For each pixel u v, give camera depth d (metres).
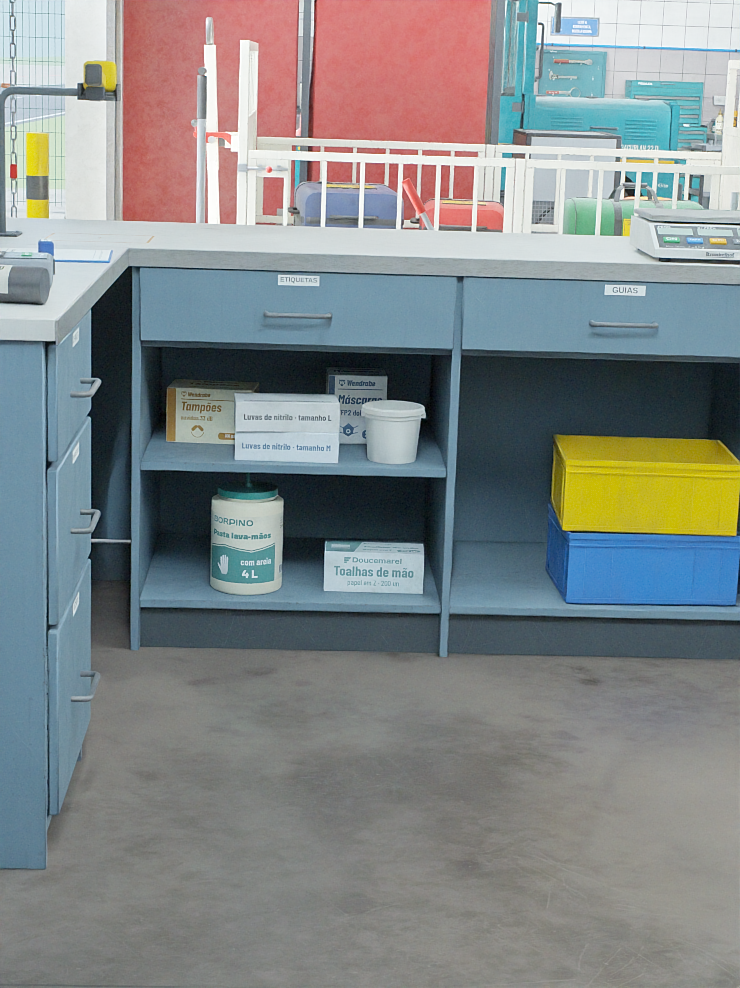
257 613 4.331
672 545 4.353
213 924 2.950
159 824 3.330
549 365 4.837
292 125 9.768
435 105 9.771
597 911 3.043
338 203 8.188
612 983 2.802
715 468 4.306
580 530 4.342
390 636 4.355
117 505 4.878
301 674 4.180
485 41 9.709
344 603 4.315
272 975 2.791
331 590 4.411
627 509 4.331
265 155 7.966
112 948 2.858
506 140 12.970
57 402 2.982
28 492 2.987
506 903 3.060
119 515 4.884
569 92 16.344
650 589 4.373
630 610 4.341
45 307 3.052
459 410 4.854
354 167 9.349
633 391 4.859
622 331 4.168
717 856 3.275
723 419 4.725
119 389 4.812
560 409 4.863
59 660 3.086
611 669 4.291
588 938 2.946
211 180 8.605
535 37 12.818
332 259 4.106
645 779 3.624
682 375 4.855
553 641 4.371
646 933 2.970
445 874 3.163
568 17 16.236
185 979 2.769
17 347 2.936
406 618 4.347
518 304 4.147
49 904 3.000
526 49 12.833
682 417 4.879
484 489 4.902
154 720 3.856
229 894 3.058
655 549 4.352
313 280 4.119
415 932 2.946
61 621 3.124
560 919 3.009
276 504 4.342
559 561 4.463
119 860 3.174
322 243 4.336
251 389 4.437
